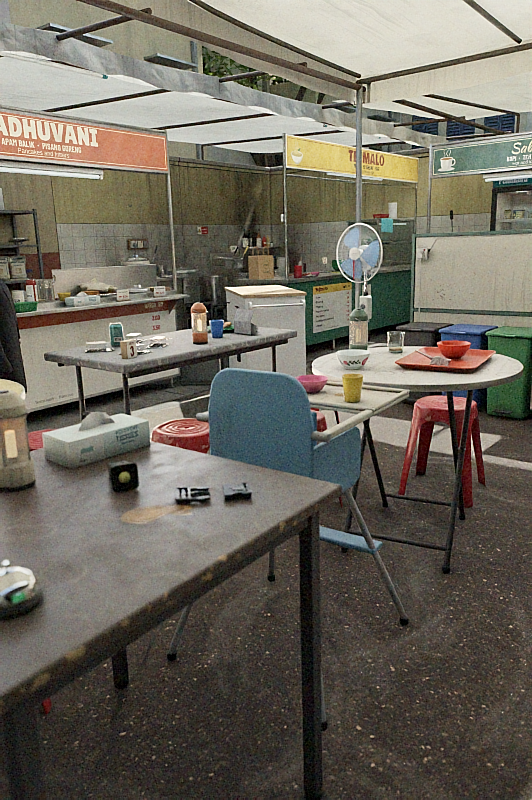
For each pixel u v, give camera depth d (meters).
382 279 7.975
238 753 1.566
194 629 2.070
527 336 4.123
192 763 1.540
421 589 2.266
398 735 1.607
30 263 6.985
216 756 1.559
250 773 1.506
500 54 4.291
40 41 3.733
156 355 2.854
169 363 2.846
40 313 4.285
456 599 2.198
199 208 8.871
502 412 4.277
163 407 4.934
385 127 6.909
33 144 4.234
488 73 4.428
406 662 1.880
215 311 8.414
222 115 6.513
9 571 0.867
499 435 3.988
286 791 1.455
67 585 0.924
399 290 8.372
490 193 7.969
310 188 9.565
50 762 1.559
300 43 4.230
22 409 1.272
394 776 1.487
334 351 7.215
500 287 4.559
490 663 1.866
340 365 2.495
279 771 1.509
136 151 4.893
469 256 4.651
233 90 5.009
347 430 1.777
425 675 1.822
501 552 2.514
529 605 2.152
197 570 0.954
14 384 2.324
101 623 0.828
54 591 0.909
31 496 1.262
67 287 4.901
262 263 6.684
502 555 2.491
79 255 7.455
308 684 1.356
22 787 0.782
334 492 1.249
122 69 4.196
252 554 1.120
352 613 2.132
